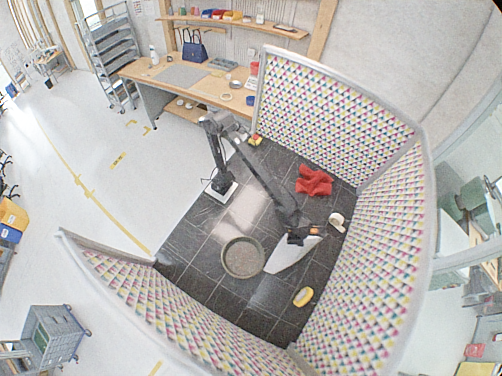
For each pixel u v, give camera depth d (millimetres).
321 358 500
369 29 833
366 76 1172
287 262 891
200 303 845
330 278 914
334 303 712
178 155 2217
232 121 611
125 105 2665
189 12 1378
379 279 522
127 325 257
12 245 1421
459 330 1063
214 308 838
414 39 650
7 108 3361
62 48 3046
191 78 1521
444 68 622
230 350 452
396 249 517
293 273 933
